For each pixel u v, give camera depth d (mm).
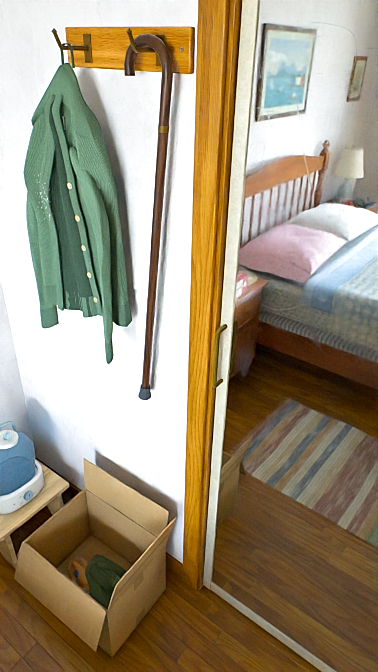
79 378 1585
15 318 1687
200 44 837
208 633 1549
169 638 1533
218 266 1033
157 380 1330
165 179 1025
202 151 923
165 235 1091
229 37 816
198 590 1673
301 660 1487
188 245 1061
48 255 1189
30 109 1196
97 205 1001
